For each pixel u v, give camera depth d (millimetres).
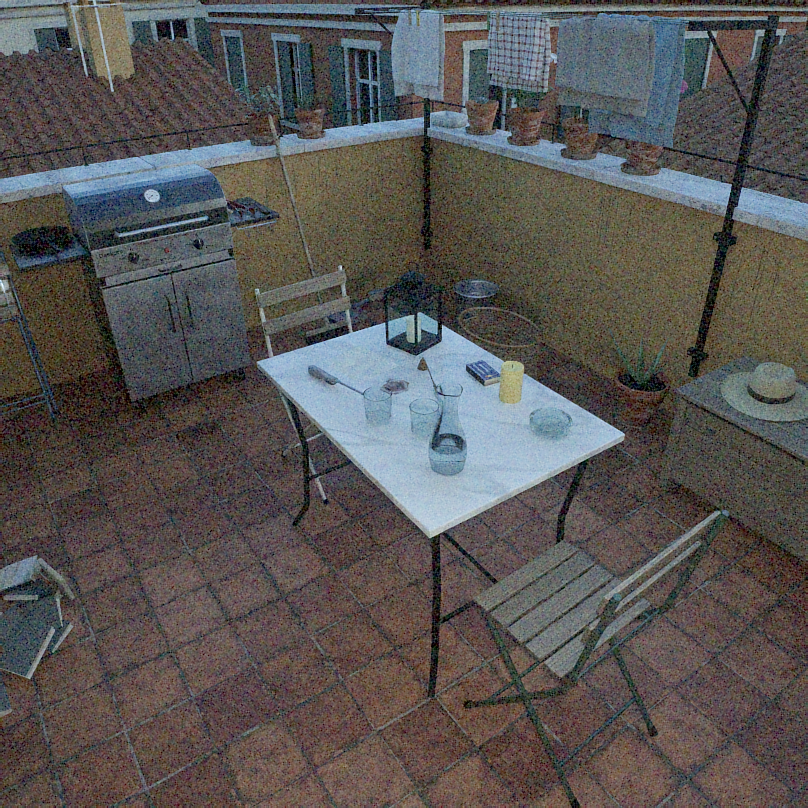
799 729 1862
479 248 4138
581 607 1701
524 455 1781
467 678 2042
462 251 4293
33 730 1895
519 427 1892
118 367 3216
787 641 2123
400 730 1900
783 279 2593
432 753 1839
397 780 1775
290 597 2326
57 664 2091
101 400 3452
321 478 2885
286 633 2195
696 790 1729
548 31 3015
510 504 2724
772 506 2367
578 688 2004
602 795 1727
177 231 3008
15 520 2672
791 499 2293
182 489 2832
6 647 2069
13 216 3138
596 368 3623
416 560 2469
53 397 3192
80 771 1793
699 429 2538
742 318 2799
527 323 3984
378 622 2230
